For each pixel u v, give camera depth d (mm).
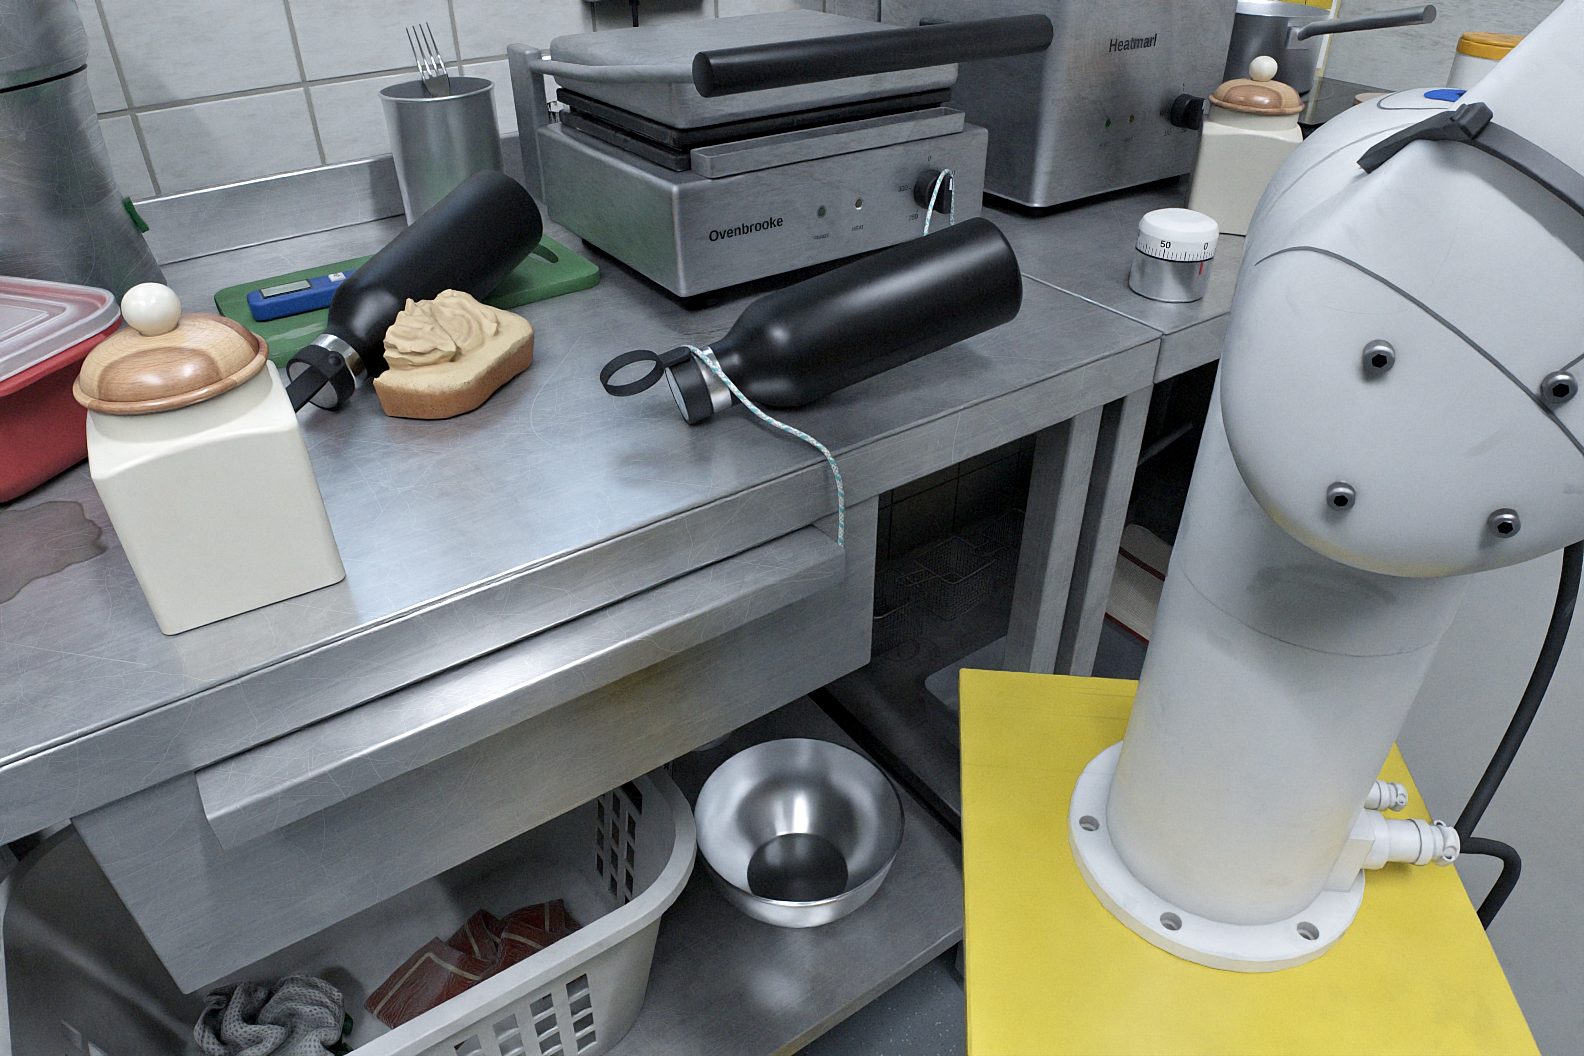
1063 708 516
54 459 573
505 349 660
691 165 735
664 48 773
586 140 825
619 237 807
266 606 486
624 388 611
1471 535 212
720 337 743
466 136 882
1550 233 177
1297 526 233
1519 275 182
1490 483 203
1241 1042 368
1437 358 196
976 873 434
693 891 1166
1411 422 203
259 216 929
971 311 631
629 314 782
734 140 759
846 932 1119
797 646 680
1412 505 212
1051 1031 374
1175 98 984
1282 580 314
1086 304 792
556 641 540
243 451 444
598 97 799
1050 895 424
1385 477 212
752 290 820
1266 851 372
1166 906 406
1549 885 977
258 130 919
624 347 731
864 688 1444
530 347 693
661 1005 1049
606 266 871
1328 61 1496
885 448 628
